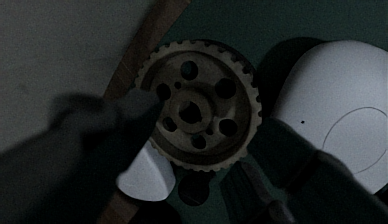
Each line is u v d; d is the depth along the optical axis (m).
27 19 0.259
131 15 0.574
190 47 0.086
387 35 0.055
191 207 0.182
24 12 0.239
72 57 0.510
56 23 0.345
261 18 0.088
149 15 0.122
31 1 0.235
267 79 0.100
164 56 0.096
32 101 0.329
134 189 0.162
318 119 0.067
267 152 0.052
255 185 0.053
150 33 0.128
